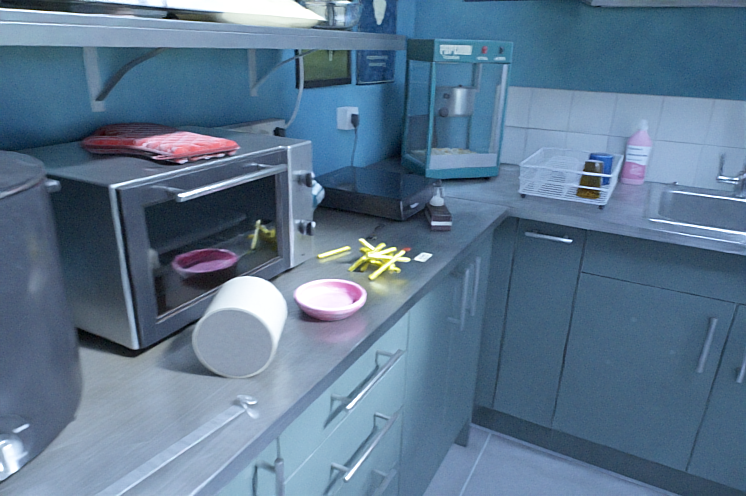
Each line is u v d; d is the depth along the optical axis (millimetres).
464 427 1892
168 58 1163
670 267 1473
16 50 893
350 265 1133
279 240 1013
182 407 681
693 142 1847
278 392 716
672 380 1563
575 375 1701
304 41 954
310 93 1650
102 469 580
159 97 1162
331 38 1026
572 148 2039
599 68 1920
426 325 1245
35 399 561
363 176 1615
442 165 1823
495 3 2018
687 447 1602
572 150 1899
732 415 1514
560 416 1770
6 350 522
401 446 1258
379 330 901
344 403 930
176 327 815
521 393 1813
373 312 938
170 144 813
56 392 591
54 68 954
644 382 1603
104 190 692
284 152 967
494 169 1884
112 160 821
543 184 1766
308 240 1099
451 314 1411
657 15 1792
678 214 1829
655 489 1757
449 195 1689
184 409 678
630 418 1658
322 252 1198
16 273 522
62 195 739
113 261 730
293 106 1587
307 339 846
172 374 747
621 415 1669
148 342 772
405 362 1166
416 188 1498
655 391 1596
